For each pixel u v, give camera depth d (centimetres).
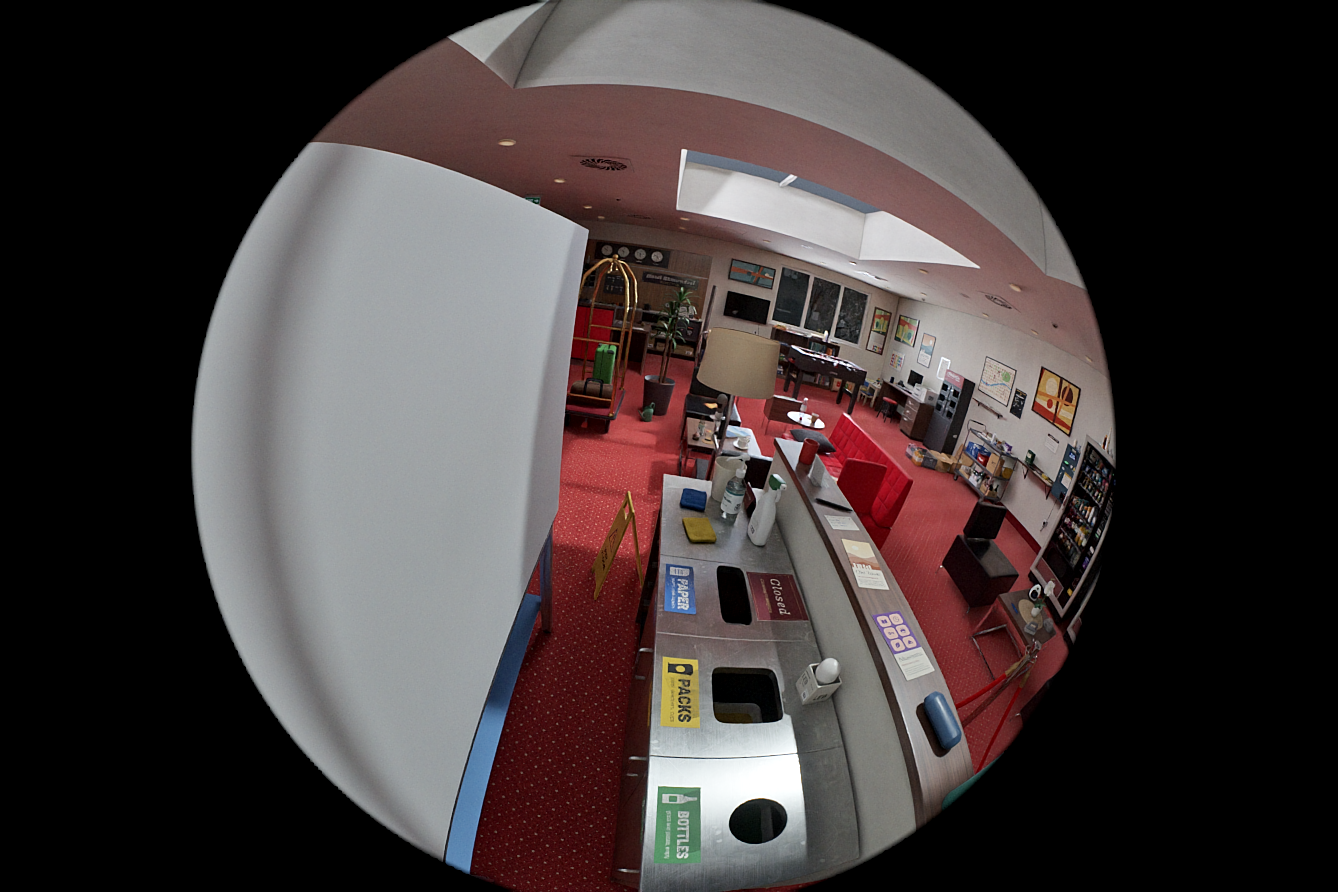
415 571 47.1
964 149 112.7
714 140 196.1
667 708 73.4
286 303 17.4
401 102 100.8
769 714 105.8
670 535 133.0
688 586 111.6
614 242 775.7
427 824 32.2
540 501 126.5
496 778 106.1
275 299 15.8
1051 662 140.7
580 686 163.0
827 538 105.3
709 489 165.5
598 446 399.7
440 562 55.7
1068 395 273.8
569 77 122.6
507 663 142.6
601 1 87.9
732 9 89.7
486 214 47.9
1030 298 211.7
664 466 384.4
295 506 22.5
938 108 101.3
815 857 34.1
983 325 480.7
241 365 13.7
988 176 116.7
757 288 806.7
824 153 166.4
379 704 32.8
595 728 142.8
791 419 418.8
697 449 330.6
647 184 363.7
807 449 147.4
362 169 19.2
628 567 249.3
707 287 812.7
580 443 399.0
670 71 121.1
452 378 52.6
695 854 39.1
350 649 29.3
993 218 131.2
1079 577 167.9
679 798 52.3
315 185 14.4
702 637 94.7
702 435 350.9
